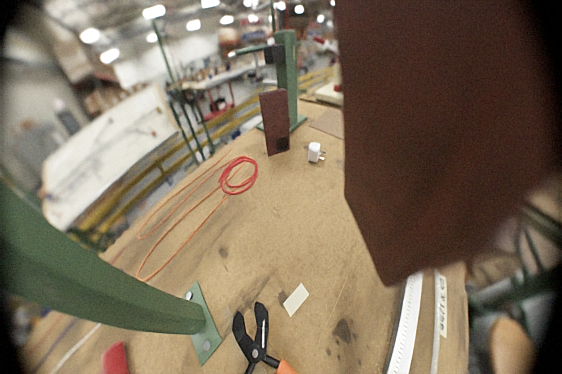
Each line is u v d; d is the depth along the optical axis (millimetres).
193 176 392
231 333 150
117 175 803
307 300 169
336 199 272
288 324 153
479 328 348
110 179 768
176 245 245
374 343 119
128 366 105
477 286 414
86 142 746
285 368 112
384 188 52
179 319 112
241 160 394
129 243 251
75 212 564
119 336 127
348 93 60
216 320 161
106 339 118
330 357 122
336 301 161
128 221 1221
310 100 693
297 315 159
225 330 153
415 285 135
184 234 261
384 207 56
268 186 323
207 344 135
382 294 151
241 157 402
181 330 119
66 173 592
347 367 111
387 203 52
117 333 129
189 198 331
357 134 65
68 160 624
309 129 478
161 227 278
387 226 56
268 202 292
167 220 290
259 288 188
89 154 701
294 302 170
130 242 253
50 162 527
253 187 327
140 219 301
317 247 217
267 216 270
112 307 54
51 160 535
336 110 566
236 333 144
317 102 667
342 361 116
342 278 179
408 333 106
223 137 2157
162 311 94
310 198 284
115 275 65
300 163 362
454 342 81
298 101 698
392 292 148
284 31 301
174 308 113
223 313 167
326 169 334
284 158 384
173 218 293
